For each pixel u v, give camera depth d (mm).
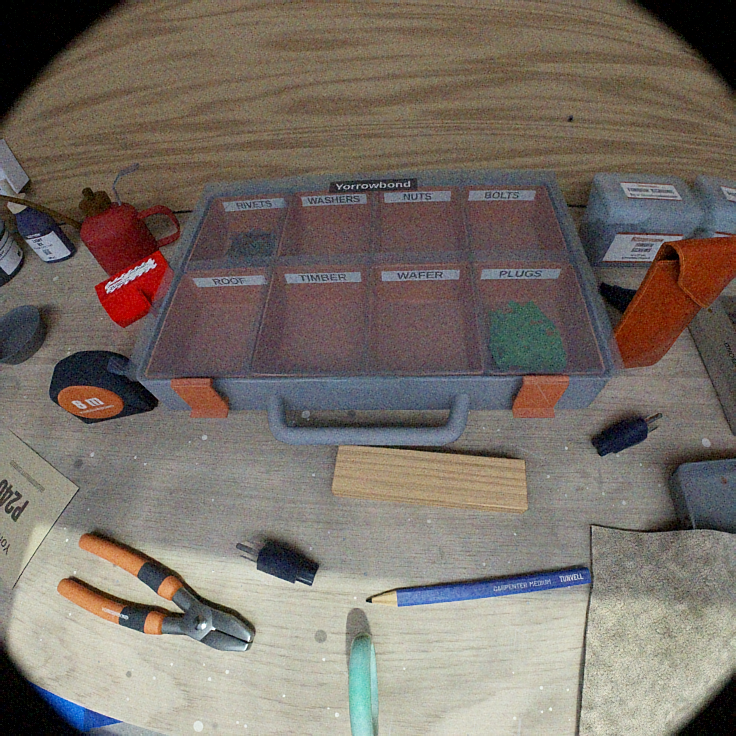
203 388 328
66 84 394
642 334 327
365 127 451
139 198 546
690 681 235
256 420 386
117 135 461
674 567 280
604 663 258
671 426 355
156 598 308
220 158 492
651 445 347
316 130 457
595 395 343
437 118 436
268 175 512
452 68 387
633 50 344
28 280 524
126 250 470
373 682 265
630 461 342
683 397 369
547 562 306
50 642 289
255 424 384
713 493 317
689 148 426
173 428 387
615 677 251
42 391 421
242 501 347
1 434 396
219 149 481
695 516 310
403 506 336
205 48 376
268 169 504
